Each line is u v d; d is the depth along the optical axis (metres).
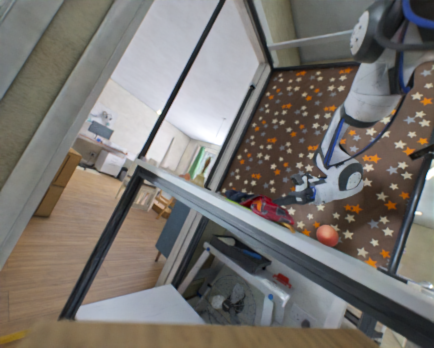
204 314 1.292
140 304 0.826
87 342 0.090
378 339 2.268
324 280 0.292
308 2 1.320
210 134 5.684
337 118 0.552
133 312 0.768
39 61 0.503
